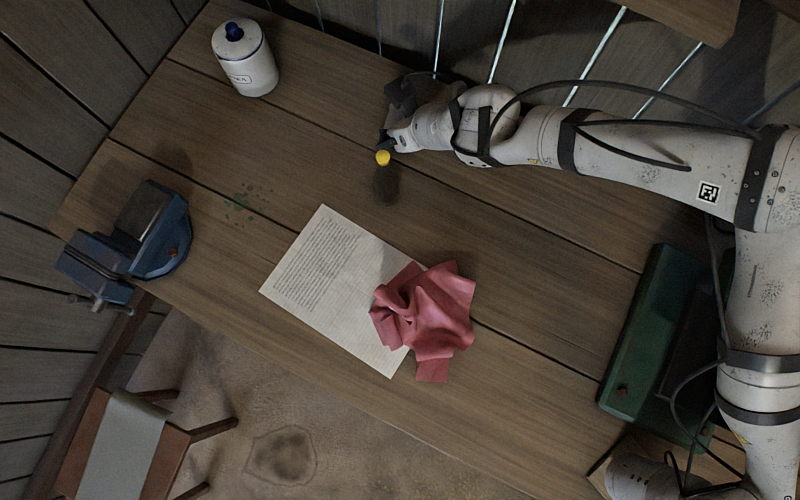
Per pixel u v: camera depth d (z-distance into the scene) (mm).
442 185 906
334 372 815
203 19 1015
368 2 937
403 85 749
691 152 383
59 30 781
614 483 713
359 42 1086
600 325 834
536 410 796
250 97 959
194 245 876
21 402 1103
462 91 715
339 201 898
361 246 873
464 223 885
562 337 829
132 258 778
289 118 946
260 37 841
